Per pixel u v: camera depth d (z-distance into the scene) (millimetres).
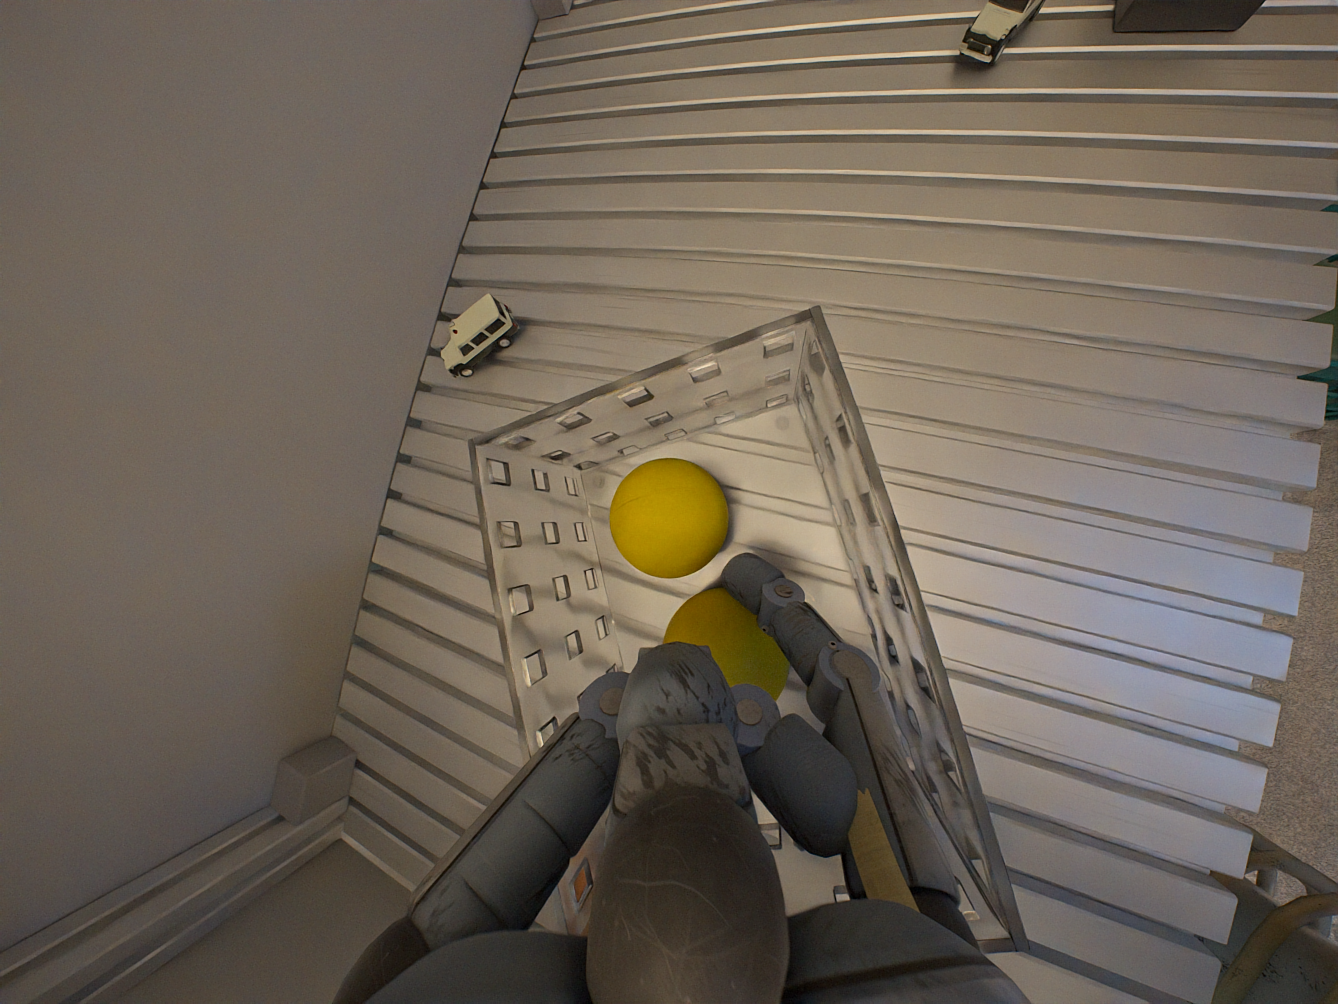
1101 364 175
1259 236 162
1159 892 148
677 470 164
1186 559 159
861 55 224
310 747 258
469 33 254
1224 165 169
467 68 259
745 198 234
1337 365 518
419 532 272
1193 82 175
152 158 143
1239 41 171
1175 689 155
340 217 213
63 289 131
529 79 297
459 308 286
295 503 226
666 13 269
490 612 250
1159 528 172
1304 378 595
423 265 269
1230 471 158
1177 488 162
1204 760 149
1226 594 154
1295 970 255
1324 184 157
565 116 284
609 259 254
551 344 259
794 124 231
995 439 195
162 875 185
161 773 186
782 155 230
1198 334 166
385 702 267
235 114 162
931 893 53
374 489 274
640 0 276
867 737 75
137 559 165
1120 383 173
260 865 212
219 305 174
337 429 240
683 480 160
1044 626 180
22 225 119
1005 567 179
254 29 160
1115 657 163
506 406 278
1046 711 167
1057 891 163
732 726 51
